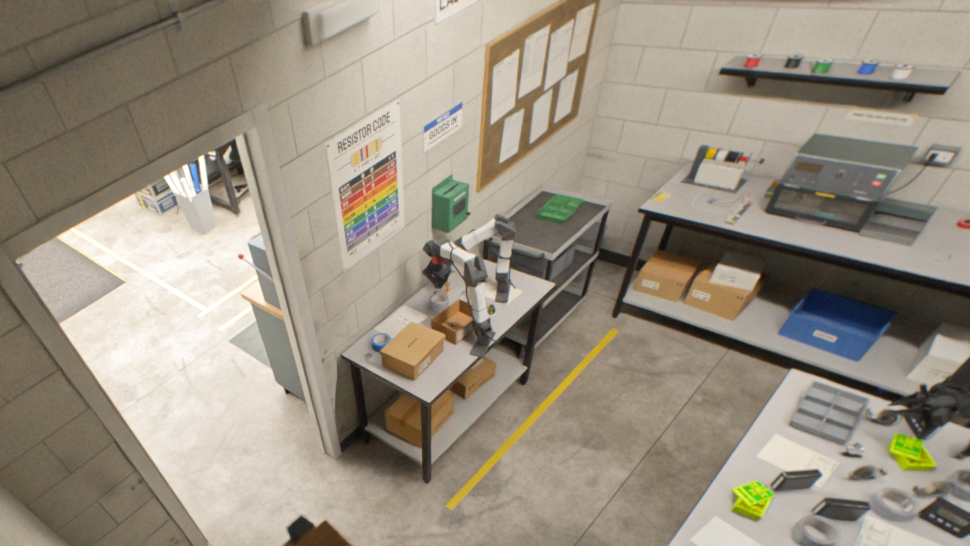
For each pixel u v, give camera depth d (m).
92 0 1.391
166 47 1.568
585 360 3.595
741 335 3.267
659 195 3.207
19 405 1.794
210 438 3.749
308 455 3.497
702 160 3.162
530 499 3.014
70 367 1.842
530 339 3.241
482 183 3.047
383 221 2.624
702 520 1.904
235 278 4.989
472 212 3.145
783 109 2.918
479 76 2.594
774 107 2.939
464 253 2.506
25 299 1.629
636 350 3.572
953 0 2.312
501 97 2.776
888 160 2.559
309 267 2.428
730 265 3.246
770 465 1.990
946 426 1.966
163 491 2.468
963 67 2.404
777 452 2.017
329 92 2.039
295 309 2.544
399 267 2.909
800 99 2.846
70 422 1.962
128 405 4.122
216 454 3.644
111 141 1.589
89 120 1.522
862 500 1.850
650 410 3.250
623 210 3.865
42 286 5.526
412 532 3.014
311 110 2.023
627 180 3.718
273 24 1.757
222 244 5.430
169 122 1.679
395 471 3.297
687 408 3.213
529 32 2.675
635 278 4.021
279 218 2.155
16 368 1.726
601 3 3.010
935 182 2.684
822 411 2.090
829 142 2.738
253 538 3.172
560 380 3.523
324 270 2.507
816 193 2.710
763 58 2.835
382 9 2.021
